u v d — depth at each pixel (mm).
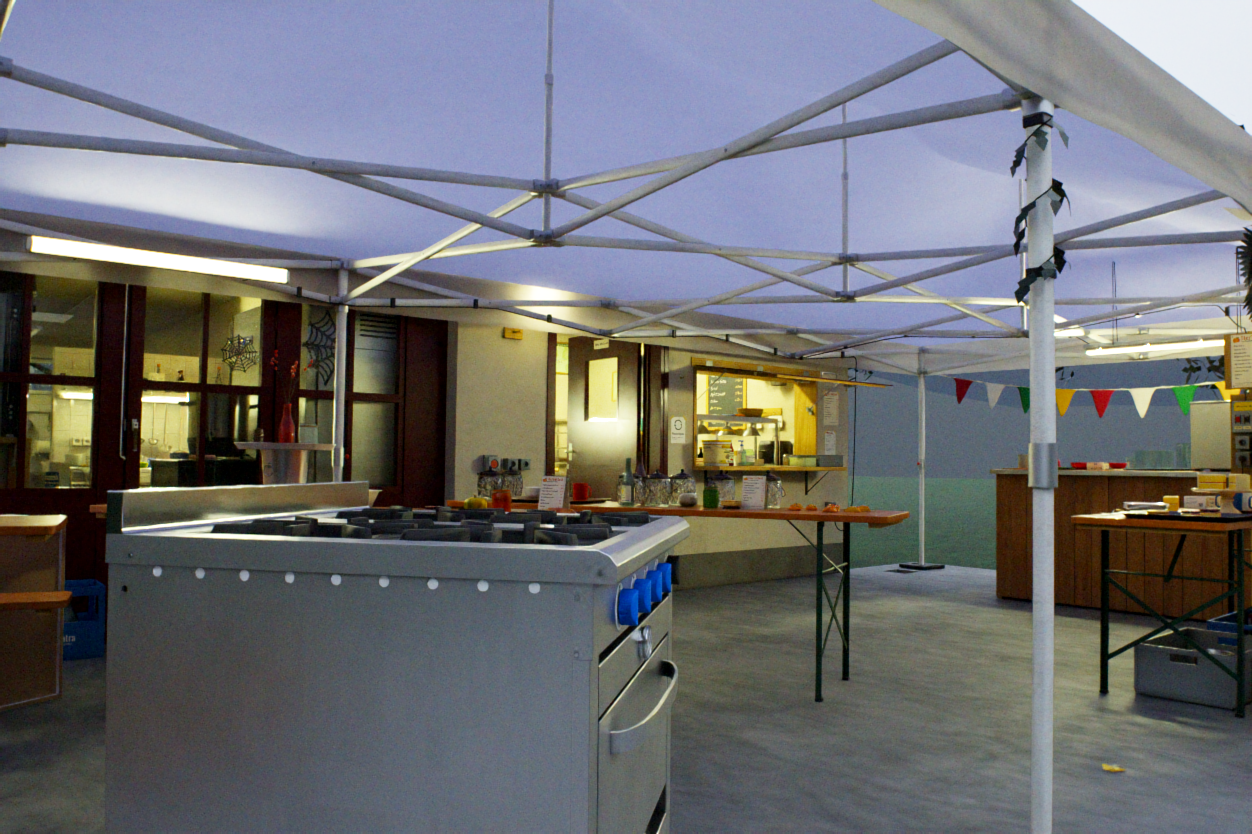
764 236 5968
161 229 4638
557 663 1365
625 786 1636
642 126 4587
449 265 5582
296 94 3847
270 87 3766
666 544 1848
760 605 6428
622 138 4644
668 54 4203
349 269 5235
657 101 4440
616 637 1530
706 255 6055
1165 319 7159
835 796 2730
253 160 2948
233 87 3714
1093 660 4646
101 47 3402
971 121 3808
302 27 3522
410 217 4931
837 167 5466
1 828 2351
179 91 3677
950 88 3310
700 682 4157
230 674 1459
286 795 1433
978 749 3185
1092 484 6319
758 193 5516
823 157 5357
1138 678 3939
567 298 6278
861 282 7027
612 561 1352
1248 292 3243
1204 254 6187
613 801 1530
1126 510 6145
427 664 1401
